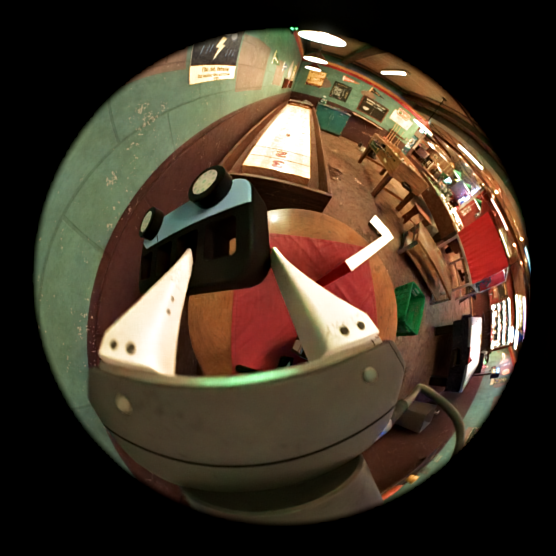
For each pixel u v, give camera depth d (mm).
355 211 1883
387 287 434
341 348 57
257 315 333
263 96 745
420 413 751
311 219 446
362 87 1250
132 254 303
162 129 198
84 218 96
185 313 773
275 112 1261
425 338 1541
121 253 254
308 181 789
